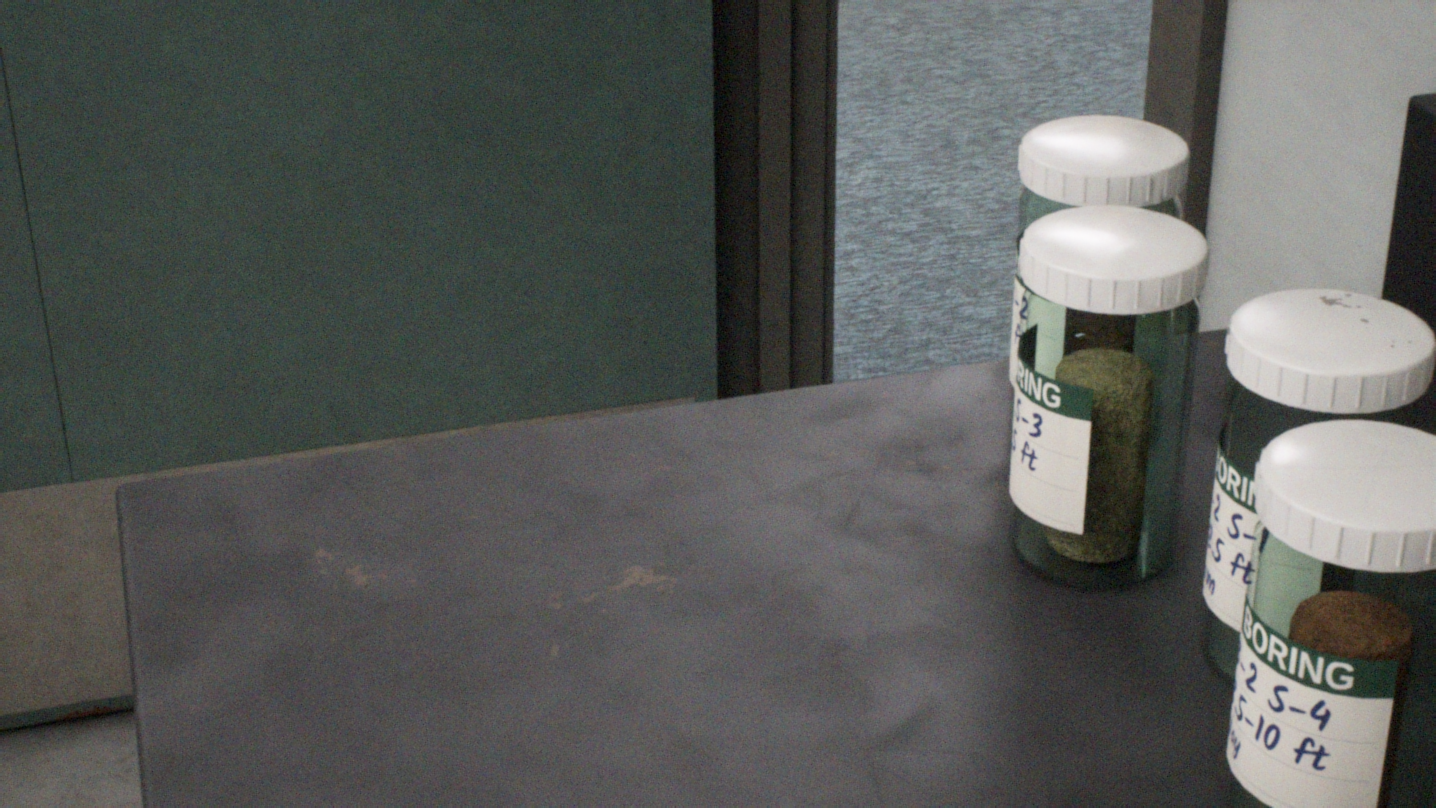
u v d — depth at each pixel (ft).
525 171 6.973
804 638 2.533
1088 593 2.611
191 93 6.569
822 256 7.591
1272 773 2.107
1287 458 2.044
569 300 7.216
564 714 2.407
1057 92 12.840
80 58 6.434
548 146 6.957
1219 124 3.868
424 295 7.066
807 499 2.813
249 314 6.930
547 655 2.508
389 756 2.343
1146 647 2.510
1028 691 2.436
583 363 7.333
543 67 6.837
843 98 12.787
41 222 6.617
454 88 6.787
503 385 7.287
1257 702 2.099
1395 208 3.228
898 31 13.861
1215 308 3.978
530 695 2.439
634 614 2.581
